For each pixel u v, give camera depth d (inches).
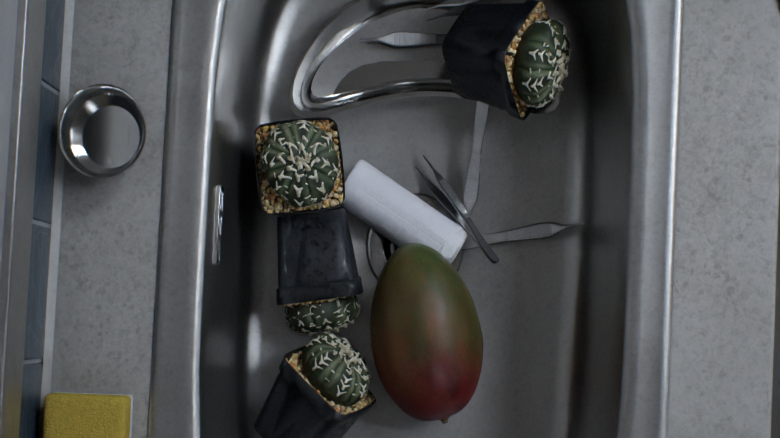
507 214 51.91
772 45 45.10
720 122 44.97
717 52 45.09
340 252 48.89
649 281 44.60
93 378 44.54
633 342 44.51
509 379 51.53
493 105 49.30
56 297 44.68
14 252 38.22
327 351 48.28
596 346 48.42
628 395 44.42
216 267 46.33
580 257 51.32
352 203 50.37
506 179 51.98
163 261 44.60
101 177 43.60
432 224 50.17
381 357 48.54
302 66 50.78
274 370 51.45
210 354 45.87
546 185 51.84
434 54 52.19
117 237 44.78
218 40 45.14
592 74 51.00
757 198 44.83
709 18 45.15
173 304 44.57
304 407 48.25
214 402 46.46
